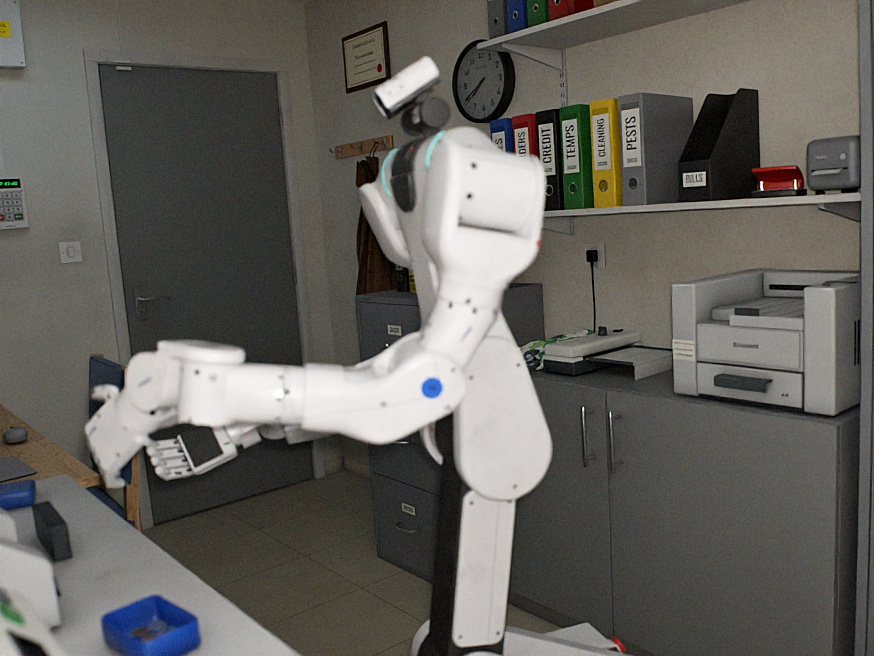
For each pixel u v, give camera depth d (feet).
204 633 3.463
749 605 6.145
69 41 10.458
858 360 5.755
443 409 3.383
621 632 7.225
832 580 5.586
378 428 3.353
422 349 3.425
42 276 10.453
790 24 6.769
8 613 2.398
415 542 9.369
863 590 5.550
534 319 9.404
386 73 11.154
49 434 10.633
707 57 7.422
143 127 11.175
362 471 13.236
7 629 2.265
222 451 4.675
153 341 11.473
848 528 5.659
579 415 7.257
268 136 12.414
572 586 7.635
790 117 6.895
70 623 3.619
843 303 5.537
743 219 7.384
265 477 12.767
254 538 10.953
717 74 7.370
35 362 10.465
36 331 10.449
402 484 9.405
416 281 4.316
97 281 10.911
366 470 13.134
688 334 6.394
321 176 12.945
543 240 9.381
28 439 7.527
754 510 6.001
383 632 8.211
